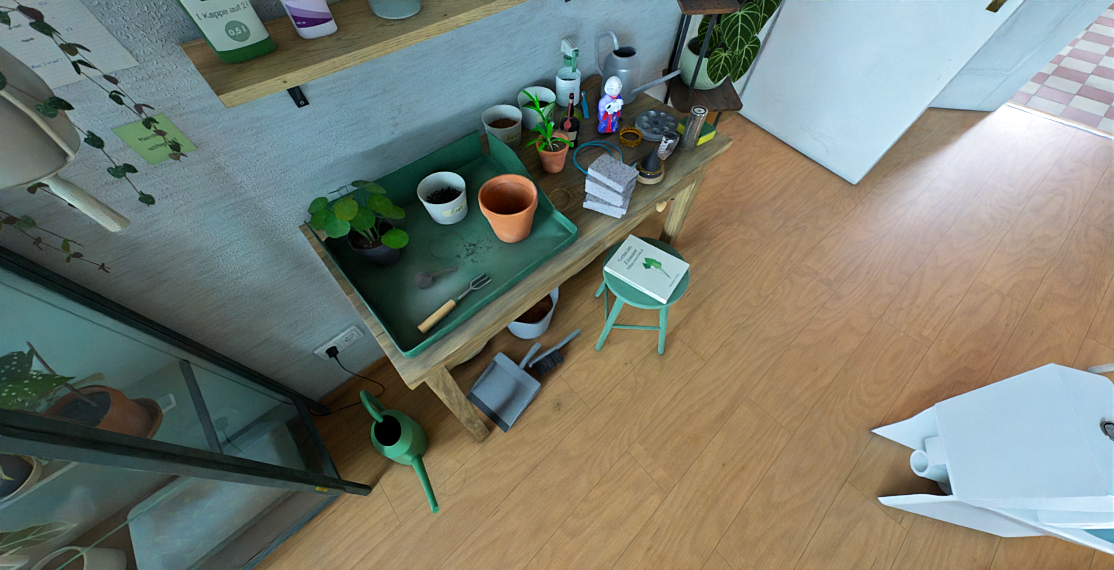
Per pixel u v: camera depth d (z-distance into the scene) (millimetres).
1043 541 1336
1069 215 2136
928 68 1821
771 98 2466
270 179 912
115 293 858
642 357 1680
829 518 1358
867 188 2271
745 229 2102
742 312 1809
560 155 1045
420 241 960
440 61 1011
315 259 1123
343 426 1525
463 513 1358
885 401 1582
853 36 1996
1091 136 2494
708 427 1517
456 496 1386
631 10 1383
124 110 697
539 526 1335
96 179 728
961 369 1660
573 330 1755
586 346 1710
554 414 1542
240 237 949
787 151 2469
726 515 1357
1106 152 2410
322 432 1513
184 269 914
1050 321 1787
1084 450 893
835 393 1598
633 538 1318
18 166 471
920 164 2379
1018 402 1042
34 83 471
